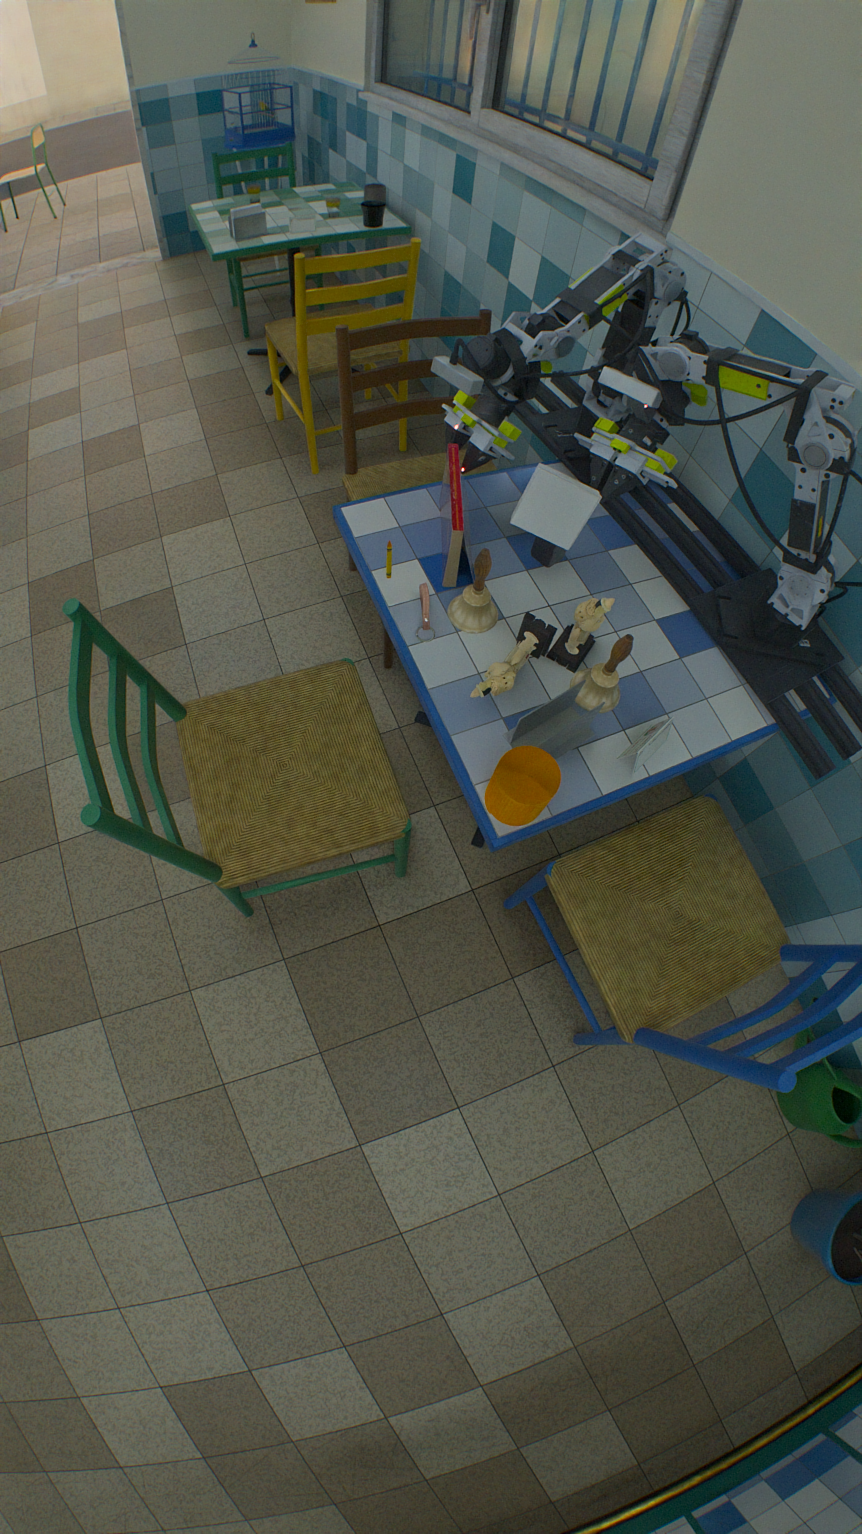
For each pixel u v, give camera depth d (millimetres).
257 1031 1363
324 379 2395
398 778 1661
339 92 1843
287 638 1821
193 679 1742
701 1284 1134
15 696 1678
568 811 871
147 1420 879
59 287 2826
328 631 1840
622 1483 858
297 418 2266
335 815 1145
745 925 1105
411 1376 1013
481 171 1370
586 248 1191
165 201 2628
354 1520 789
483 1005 1430
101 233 3225
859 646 995
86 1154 1186
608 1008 1044
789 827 1342
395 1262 1149
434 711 922
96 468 2103
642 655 993
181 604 1850
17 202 3774
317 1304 1086
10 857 1477
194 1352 993
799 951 1021
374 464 2167
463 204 1535
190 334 2543
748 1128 1317
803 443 691
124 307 2679
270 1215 1176
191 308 2665
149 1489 770
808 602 863
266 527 2003
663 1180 1259
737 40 554
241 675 1758
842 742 927
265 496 2066
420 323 1233
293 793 1162
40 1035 1296
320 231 1673
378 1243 1167
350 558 1878
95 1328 984
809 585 837
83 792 1574
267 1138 1257
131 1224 1125
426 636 976
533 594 1028
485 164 1336
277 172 2089
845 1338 1031
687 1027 1428
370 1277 1128
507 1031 1407
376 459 2180
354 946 1470
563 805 874
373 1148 1267
